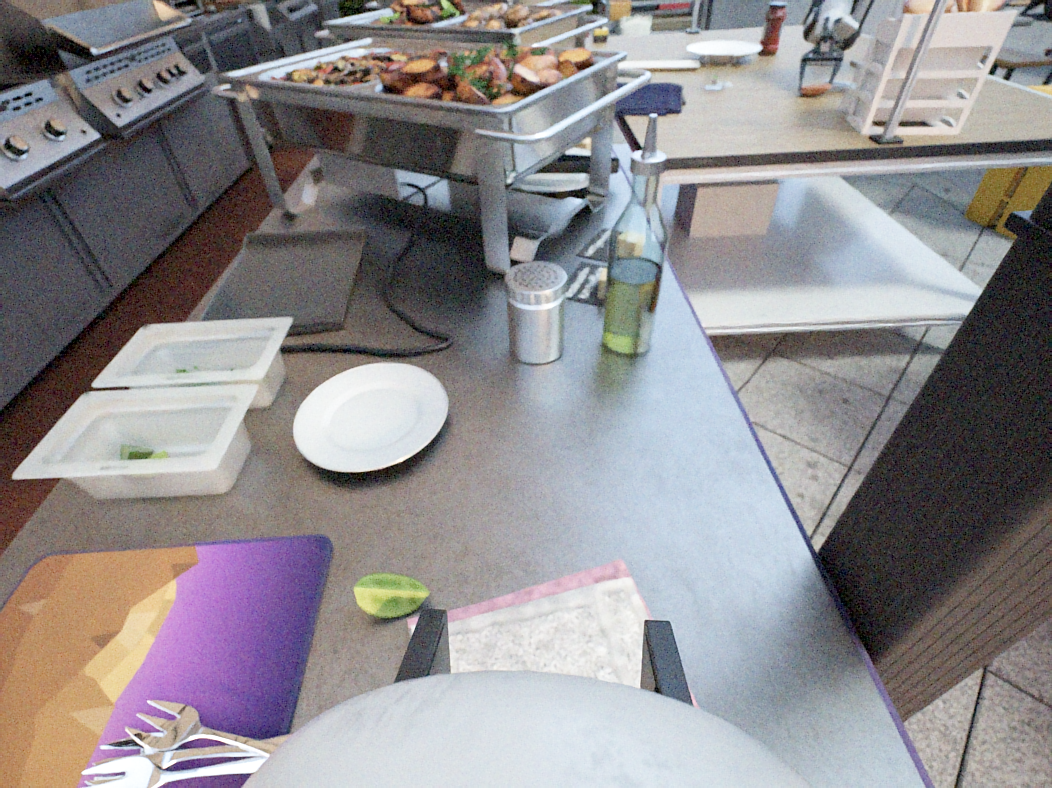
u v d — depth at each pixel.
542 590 0.400
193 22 3.328
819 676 0.354
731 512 0.453
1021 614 0.319
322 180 1.022
